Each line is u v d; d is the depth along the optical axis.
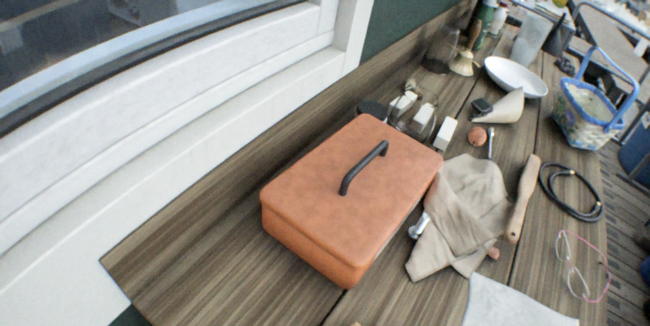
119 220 0.278
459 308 0.405
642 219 1.909
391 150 0.490
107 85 0.248
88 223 0.245
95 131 0.243
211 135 0.346
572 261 0.485
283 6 0.416
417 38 0.859
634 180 2.229
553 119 0.833
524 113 0.818
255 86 0.421
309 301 0.385
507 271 0.456
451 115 0.734
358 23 0.516
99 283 0.284
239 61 0.366
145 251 0.325
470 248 0.443
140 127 0.287
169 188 0.324
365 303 0.394
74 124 0.221
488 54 1.078
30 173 0.201
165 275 0.372
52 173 0.219
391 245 0.463
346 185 0.400
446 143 0.623
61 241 0.225
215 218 0.426
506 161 0.649
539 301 0.424
